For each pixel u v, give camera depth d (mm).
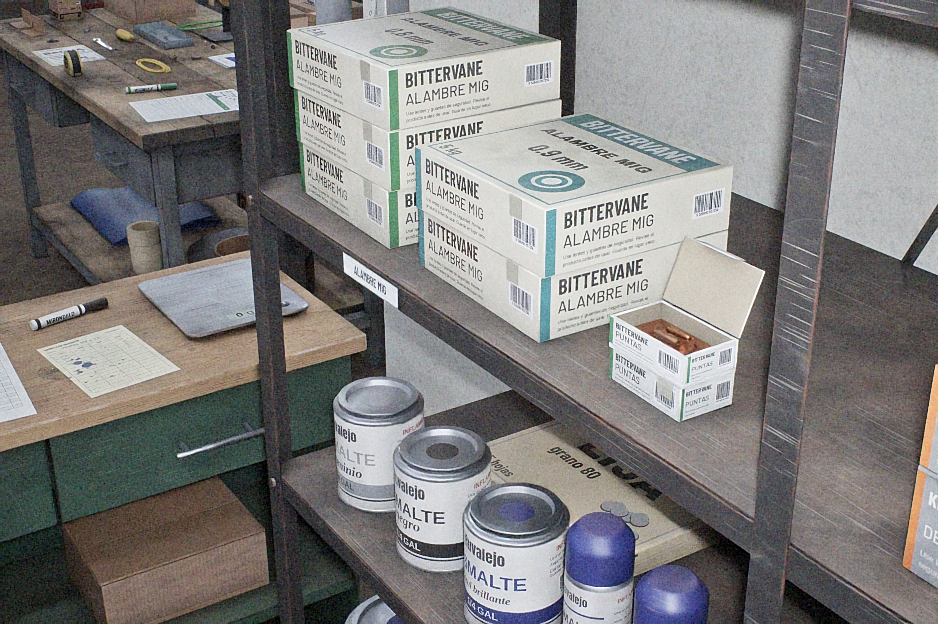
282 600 1765
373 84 1288
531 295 1134
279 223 1477
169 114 3489
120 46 4194
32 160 4712
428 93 1295
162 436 2062
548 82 1376
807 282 798
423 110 1299
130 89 3677
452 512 1445
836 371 1092
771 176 1456
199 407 2081
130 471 2053
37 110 4335
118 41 4257
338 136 1380
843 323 1176
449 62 1297
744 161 1487
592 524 1211
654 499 1546
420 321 1244
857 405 1039
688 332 1061
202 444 2108
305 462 1695
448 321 1198
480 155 1218
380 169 1317
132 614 2259
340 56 1330
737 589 1447
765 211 1435
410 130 1299
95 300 2266
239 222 4615
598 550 1191
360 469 1567
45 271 4740
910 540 833
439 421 1790
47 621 2303
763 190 1472
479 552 1338
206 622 2299
